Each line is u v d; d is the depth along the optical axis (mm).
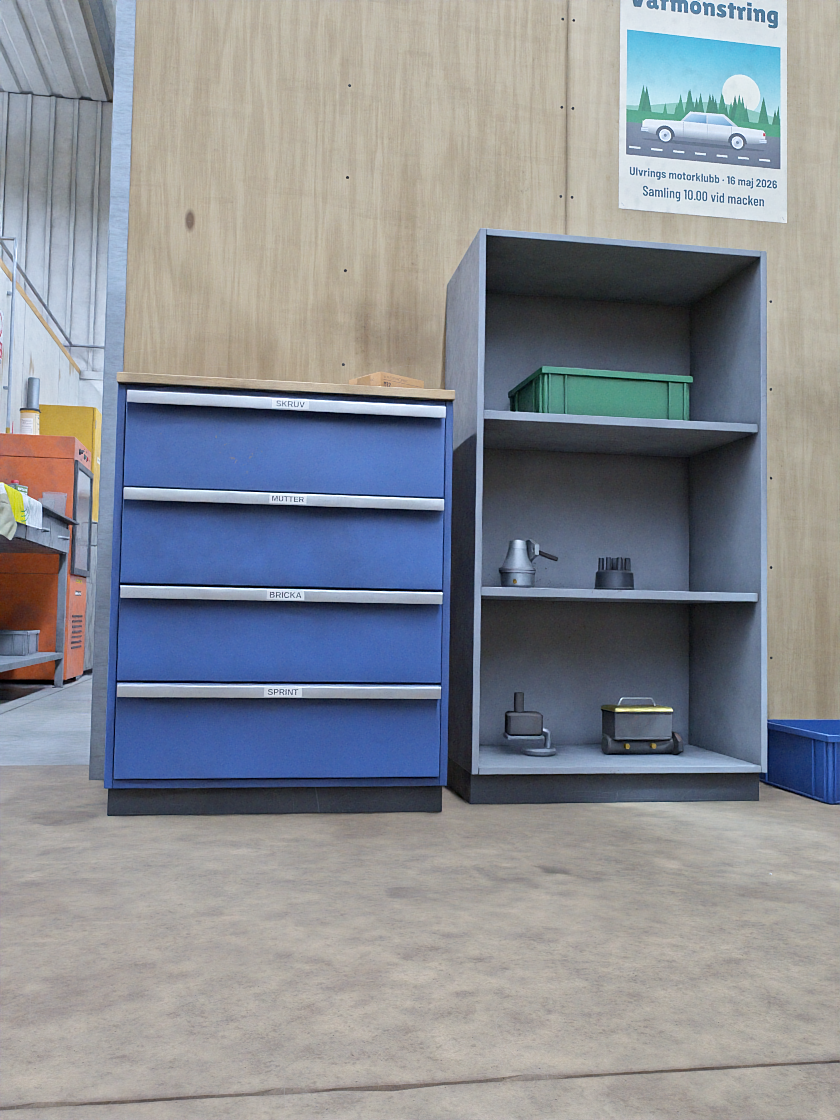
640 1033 1002
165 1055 933
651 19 2794
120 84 2549
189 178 2568
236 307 2570
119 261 2526
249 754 2027
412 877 1588
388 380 2234
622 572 2437
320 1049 952
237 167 2589
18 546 4825
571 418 2287
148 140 2556
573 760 2335
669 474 2722
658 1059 943
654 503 2711
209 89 2588
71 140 8921
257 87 2608
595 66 2761
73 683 5727
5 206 8801
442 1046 963
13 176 8825
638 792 2286
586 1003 1078
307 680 2053
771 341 2803
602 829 1980
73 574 6099
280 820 2010
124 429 2036
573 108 2744
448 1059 935
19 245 8803
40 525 4470
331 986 1114
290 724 2043
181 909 1394
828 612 2788
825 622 2785
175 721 2007
